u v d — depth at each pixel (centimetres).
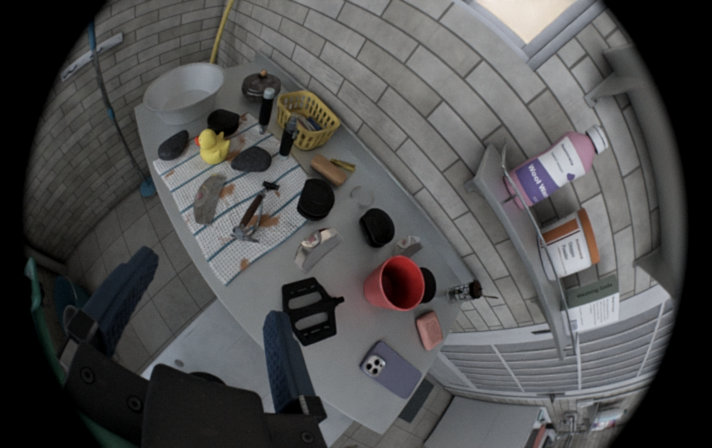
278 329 9.3
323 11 33.6
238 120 41.6
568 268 21.5
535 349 51.8
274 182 43.9
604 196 19.0
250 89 44.0
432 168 46.4
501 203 23.1
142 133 30.7
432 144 42.7
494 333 61.0
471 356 83.4
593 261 17.3
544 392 55.6
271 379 7.3
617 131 11.3
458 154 40.0
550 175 20.3
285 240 40.4
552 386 50.2
